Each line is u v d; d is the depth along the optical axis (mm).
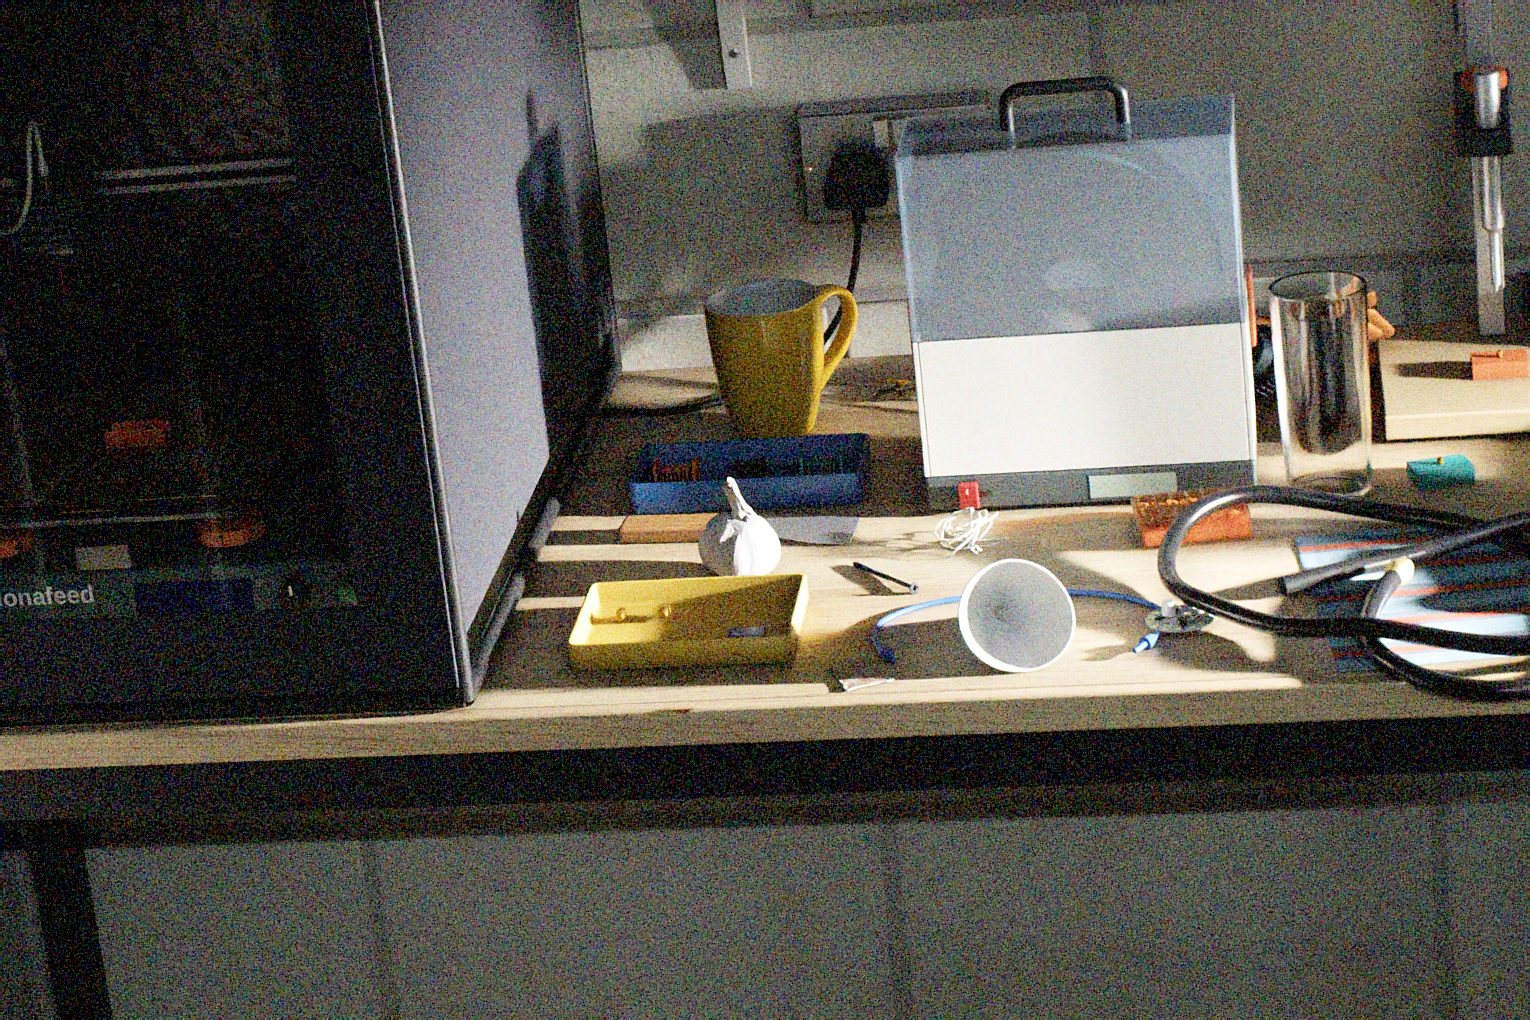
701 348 3097
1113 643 2464
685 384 3062
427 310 2446
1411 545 2516
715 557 2630
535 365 2774
